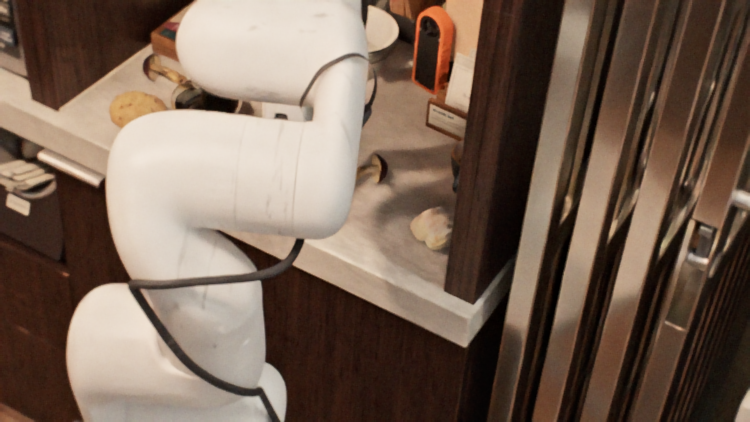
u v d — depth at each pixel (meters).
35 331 1.989
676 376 1.368
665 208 1.226
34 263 1.876
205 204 0.897
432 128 1.663
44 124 1.629
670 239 1.372
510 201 1.394
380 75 1.745
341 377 1.639
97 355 1.009
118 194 0.891
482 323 1.470
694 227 1.226
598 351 1.382
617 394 1.434
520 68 1.237
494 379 1.500
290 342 1.655
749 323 1.992
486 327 1.519
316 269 1.508
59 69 1.604
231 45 0.946
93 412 1.064
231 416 1.097
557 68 1.197
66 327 1.933
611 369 1.386
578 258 1.320
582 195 1.269
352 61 0.940
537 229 1.327
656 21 1.125
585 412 1.448
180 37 0.961
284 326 1.642
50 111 1.636
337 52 0.937
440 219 1.479
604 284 1.793
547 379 1.450
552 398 1.464
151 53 1.745
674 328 1.305
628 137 1.216
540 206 1.306
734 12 1.202
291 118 1.365
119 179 0.891
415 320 1.466
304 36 0.945
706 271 1.242
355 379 1.626
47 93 1.623
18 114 1.647
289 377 1.701
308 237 0.919
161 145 0.892
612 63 1.162
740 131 1.133
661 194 1.217
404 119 1.676
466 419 1.611
